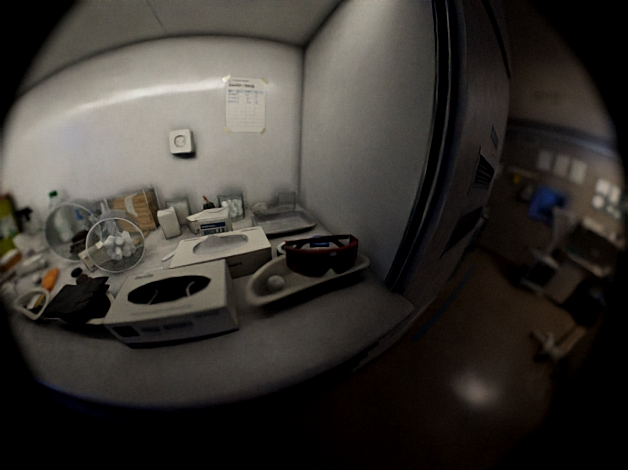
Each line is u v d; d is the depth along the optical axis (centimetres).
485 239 201.6
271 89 47.1
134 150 34.9
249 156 55.0
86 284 12.2
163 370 10.6
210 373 12.3
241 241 29.9
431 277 33.6
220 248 27.4
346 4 19.4
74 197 25.7
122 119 28.4
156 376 9.5
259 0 19.2
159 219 34.3
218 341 16.5
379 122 24.0
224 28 27.6
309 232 47.6
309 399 58.9
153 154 39.0
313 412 52.0
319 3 21.2
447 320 98.4
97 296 12.2
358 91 26.5
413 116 17.9
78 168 24.0
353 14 19.4
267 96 47.8
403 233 23.5
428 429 32.1
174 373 10.8
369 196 30.0
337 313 22.6
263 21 27.6
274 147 57.5
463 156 15.5
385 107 21.9
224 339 16.9
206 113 42.0
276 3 21.0
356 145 31.0
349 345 17.6
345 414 50.3
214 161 50.2
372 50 19.8
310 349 17.1
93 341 8.3
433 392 51.2
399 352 82.2
